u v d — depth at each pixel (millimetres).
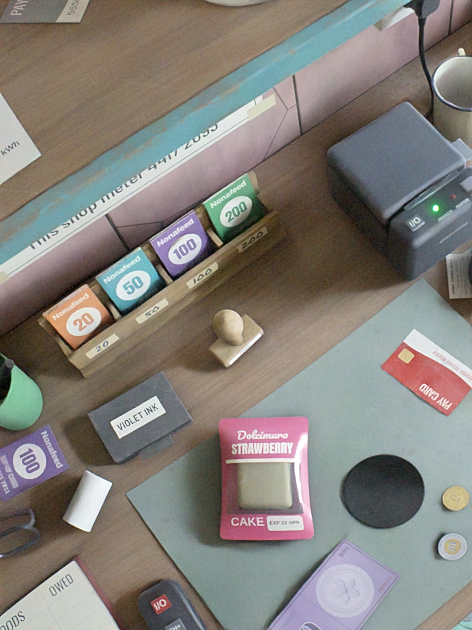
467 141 846
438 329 710
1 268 647
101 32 375
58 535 575
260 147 833
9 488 601
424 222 685
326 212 801
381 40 864
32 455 625
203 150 763
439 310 723
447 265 754
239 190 731
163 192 761
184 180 773
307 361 695
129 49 366
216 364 694
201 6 383
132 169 333
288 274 756
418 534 578
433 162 726
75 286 758
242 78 351
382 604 537
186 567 560
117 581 550
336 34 376
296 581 553
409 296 734
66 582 540
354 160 731
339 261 764
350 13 376
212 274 744
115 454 617
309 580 550
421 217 688
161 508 597
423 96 897
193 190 797
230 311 662
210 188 817
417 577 552
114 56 364
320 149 854
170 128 335
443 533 578
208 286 740
